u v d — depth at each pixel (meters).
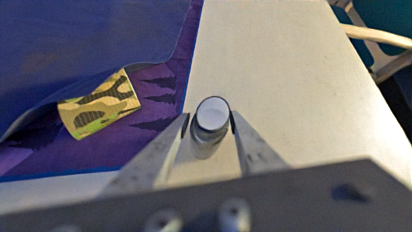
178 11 0.328
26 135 0.167
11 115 0.172
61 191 0.151
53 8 0.260
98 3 0.286
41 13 0.250
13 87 0.187
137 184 0.068
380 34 0.699
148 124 0.199
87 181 0.159
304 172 0.057
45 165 0.158
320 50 0.369
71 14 0.263
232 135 0.216
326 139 0.246
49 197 0.147
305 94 0.286
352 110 0.290
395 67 0.870
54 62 0.213
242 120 0.138
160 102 0.218
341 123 0.269
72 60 0.220
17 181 0.148
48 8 0.258
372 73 0.973
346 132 0.261
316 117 0.264
